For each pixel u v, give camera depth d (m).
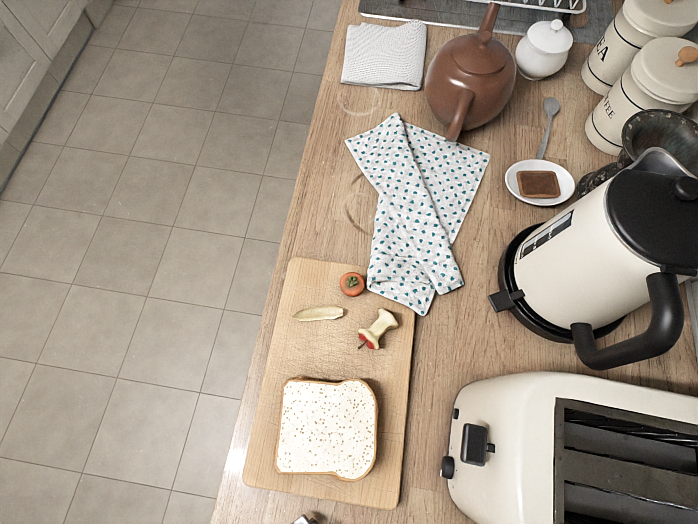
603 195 0.398
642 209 0.374
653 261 0.366
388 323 0.514
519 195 0.625
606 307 0.450
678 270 0.357
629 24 0.612
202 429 1.341
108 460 1.305
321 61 1.965
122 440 1.327
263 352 0.542
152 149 1.763
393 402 0.502
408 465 0.492
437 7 0.802
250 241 1.600
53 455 1.309
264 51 1.987
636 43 0.620
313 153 0.664
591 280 0.428
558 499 0.313
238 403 1.373
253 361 0.537
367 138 0.670
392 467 0.475
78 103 1.856
